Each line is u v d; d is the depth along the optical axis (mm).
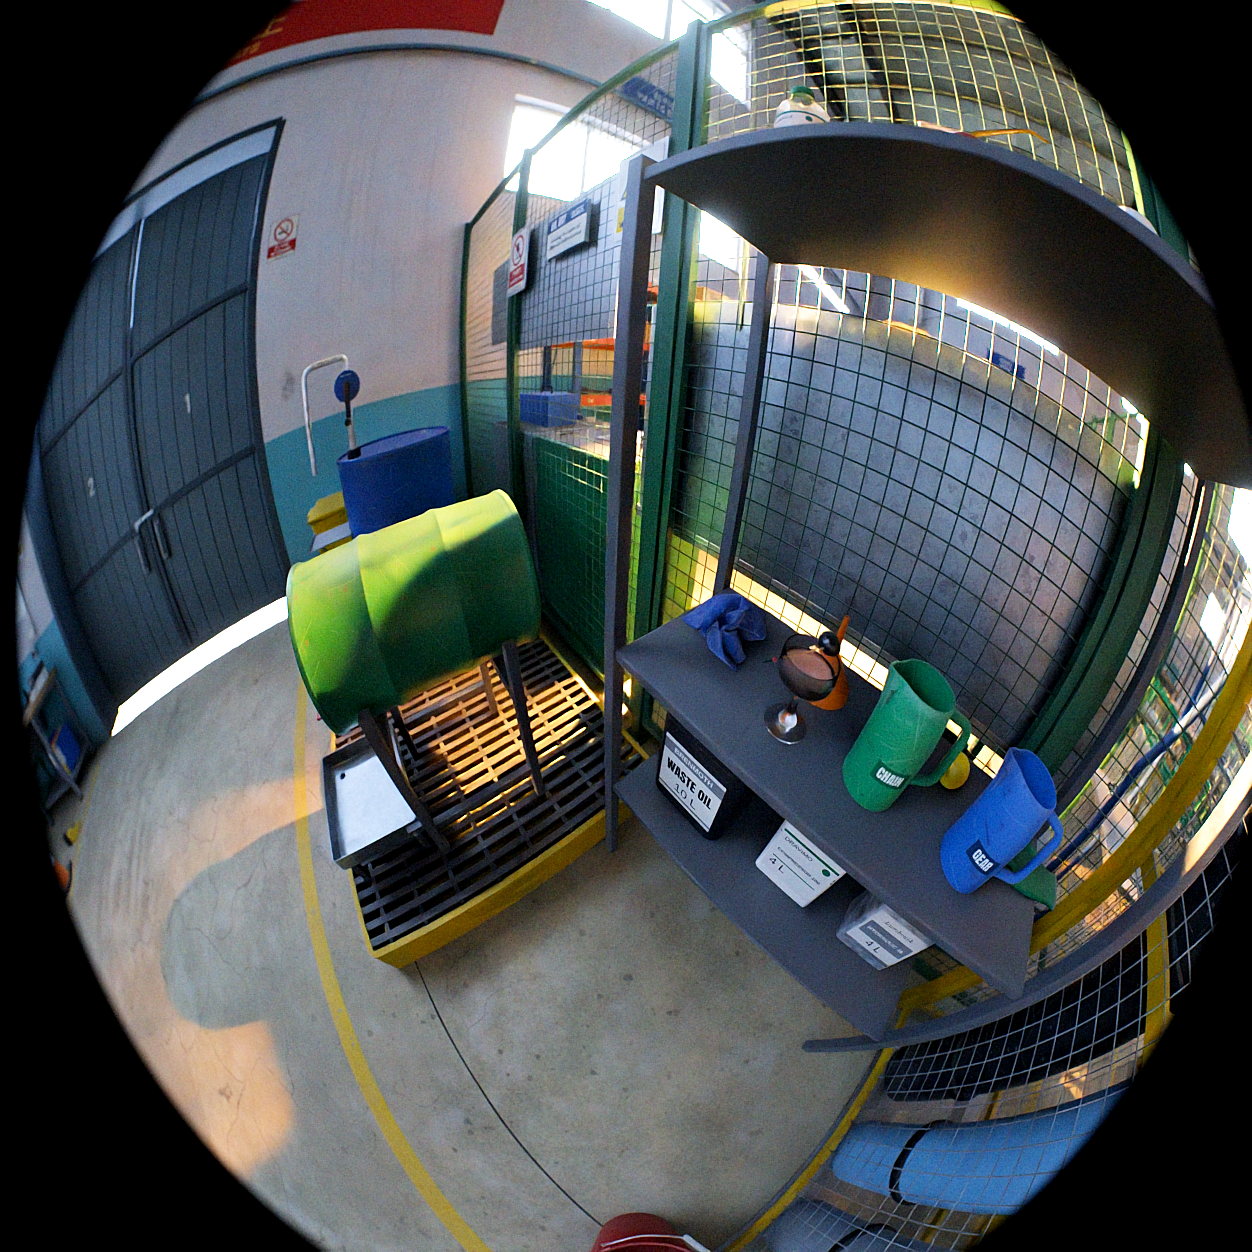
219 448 993
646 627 1184
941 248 182
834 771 456
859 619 677
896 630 611
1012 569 377
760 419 722
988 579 398
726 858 719
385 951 551
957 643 502
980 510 407
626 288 351
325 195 618
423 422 2127
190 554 975
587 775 1153
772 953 537
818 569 728
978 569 437
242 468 1245
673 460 890
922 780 376
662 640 667
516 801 1174
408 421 2035
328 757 803
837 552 679
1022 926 176
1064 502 254
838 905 602
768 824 787
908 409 463
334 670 489
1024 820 194
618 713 728
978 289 202
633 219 298
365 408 1737
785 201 254
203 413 742
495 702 1291
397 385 1845
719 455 843
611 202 728
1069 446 201
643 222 302
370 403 1750
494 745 1190
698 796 718
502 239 1779
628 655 626
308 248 781
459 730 1212
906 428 480
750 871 692
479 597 694
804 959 516
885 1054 398
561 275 1022
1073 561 242
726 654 646
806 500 702
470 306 1933
